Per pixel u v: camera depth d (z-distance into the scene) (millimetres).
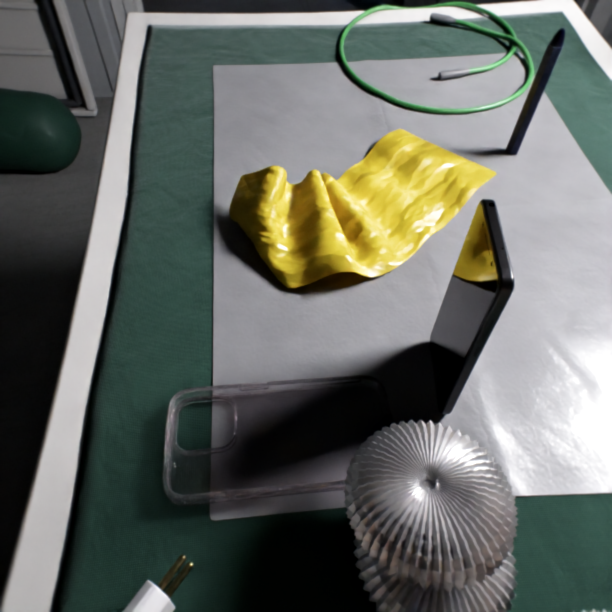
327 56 693
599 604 325
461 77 667
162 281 461
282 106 625
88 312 441
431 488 290
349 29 726
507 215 521
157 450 370
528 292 463
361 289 461
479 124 610
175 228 500
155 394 395
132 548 333
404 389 403
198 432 379
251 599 318
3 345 1294
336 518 346
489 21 749
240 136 588
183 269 470
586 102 636
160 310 442
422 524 270
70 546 334
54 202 1594
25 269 1437
